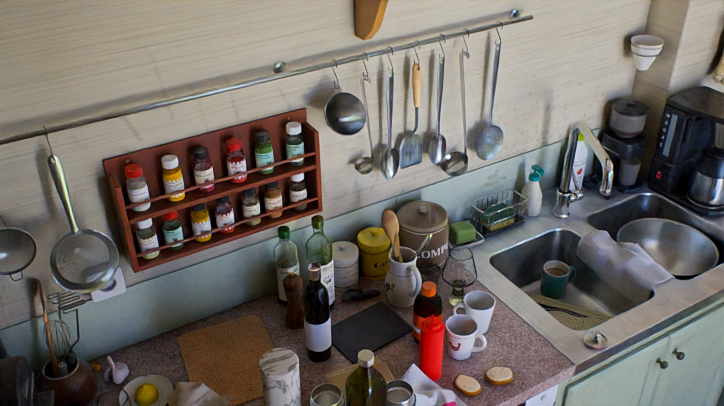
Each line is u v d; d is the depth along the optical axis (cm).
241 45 163.0
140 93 156.1
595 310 221.6
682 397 231.4
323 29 172.0
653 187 243.4
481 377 175.3
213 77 163.2
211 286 190.5
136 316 182.6
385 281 195.2
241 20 160.2
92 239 166.7
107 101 153.2
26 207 155.0
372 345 183.9
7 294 162.2
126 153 161.0
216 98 166.0
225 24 158.7
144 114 158.8
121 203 157.7
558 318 214.4
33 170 151.9
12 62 139.8
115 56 149.5
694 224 233.7
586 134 204.5
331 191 197.2
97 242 160.3
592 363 182.4
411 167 208.6
